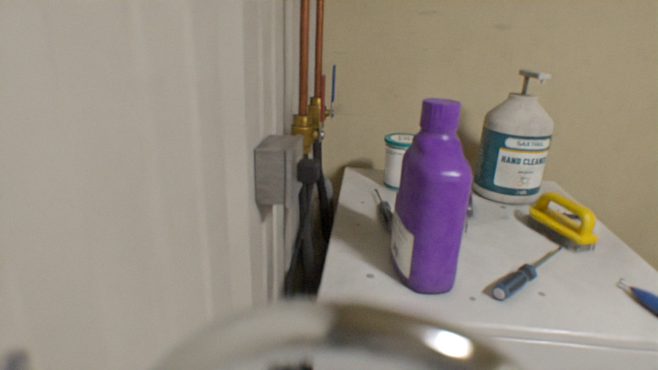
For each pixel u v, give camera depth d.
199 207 0.394
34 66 0.190
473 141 1.267
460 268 0.724
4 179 0.194
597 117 1.204
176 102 0.325
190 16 0.339
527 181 0.972
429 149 0.607
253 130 0.550
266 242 0.673
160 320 0.332
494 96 1.215
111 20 0.237
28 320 0.218
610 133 1.215
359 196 1.014
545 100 1.204
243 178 0.533
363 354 0.150
